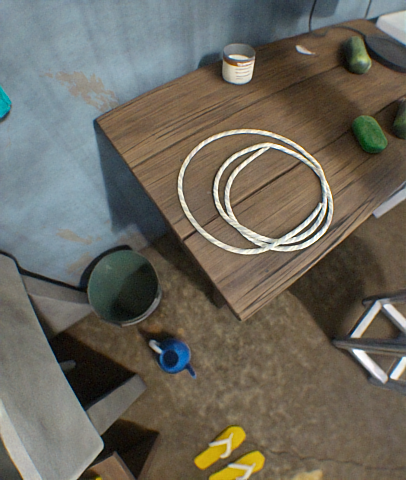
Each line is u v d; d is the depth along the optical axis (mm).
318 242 371
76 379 1048
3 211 527
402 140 441
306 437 934
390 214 1286
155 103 481
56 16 289
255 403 1000
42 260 792
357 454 885
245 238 376
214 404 1005
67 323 1077
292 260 363
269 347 1082
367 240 1238
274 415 977
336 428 937
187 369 982
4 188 482
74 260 931
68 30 317
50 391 440
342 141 438
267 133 437
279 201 396
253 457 906
